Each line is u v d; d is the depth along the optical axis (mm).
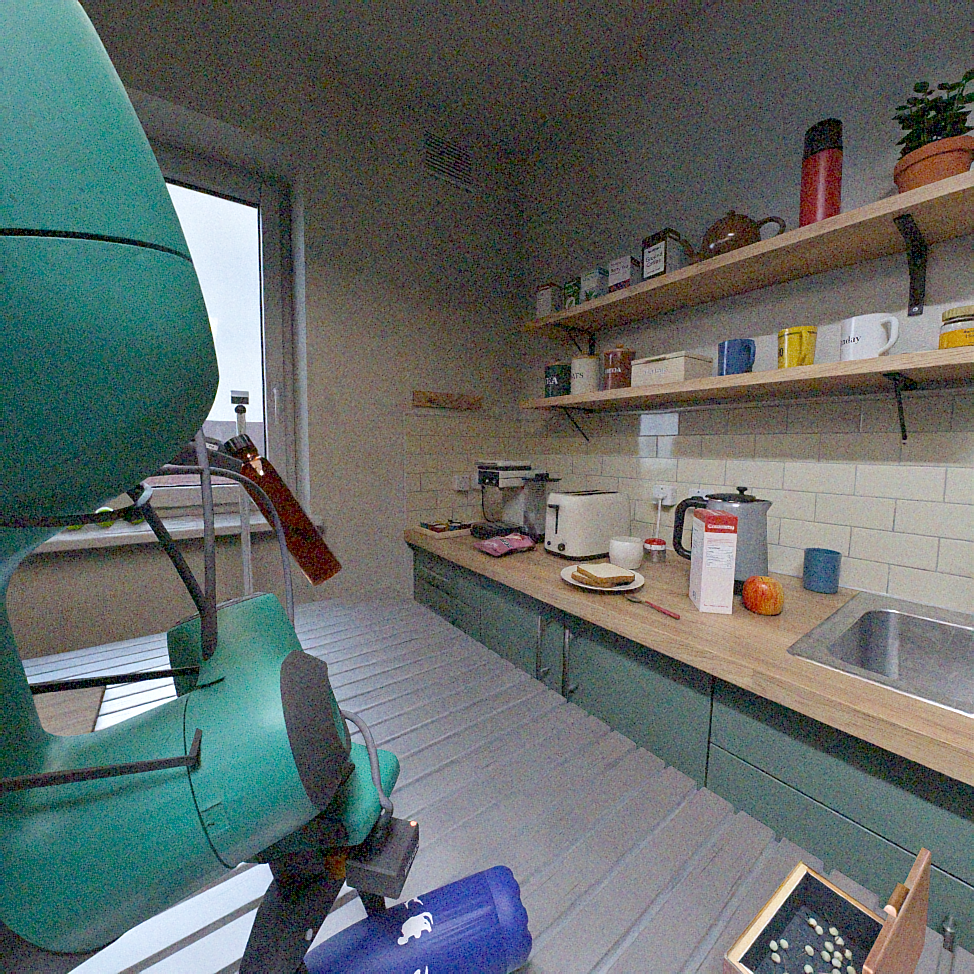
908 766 513
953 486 836
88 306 132
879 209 748
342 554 1504
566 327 1491
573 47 1316
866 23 906
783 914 380
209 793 193
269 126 1264
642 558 1144
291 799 209
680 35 1253
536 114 1596
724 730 702
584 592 951
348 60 1367
